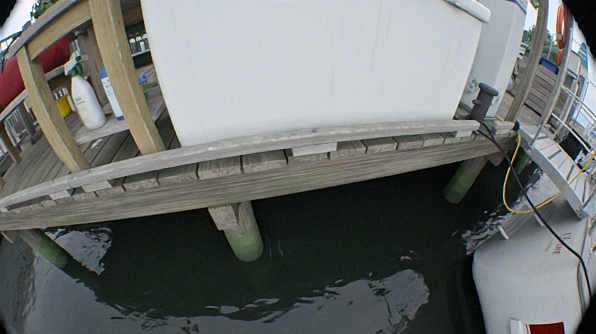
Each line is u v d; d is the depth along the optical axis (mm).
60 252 1097
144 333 916
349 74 532
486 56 730
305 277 1314
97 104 469
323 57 484
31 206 427
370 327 1027
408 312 1062
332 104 593
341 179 820
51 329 603
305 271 1347
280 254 1447
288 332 1037
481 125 832
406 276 1261
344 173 798
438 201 1768
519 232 1003
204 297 1181
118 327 891
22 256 958
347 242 1509
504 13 468
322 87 547
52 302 798
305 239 1539
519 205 1614
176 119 510
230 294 1213
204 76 451
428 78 578
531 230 859
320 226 1625
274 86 517
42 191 410
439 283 1176
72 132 894
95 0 204
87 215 626
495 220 1516
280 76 500
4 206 333
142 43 2086
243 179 701
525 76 615
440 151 856
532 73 554
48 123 332
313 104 581
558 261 326
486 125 870
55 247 1048
